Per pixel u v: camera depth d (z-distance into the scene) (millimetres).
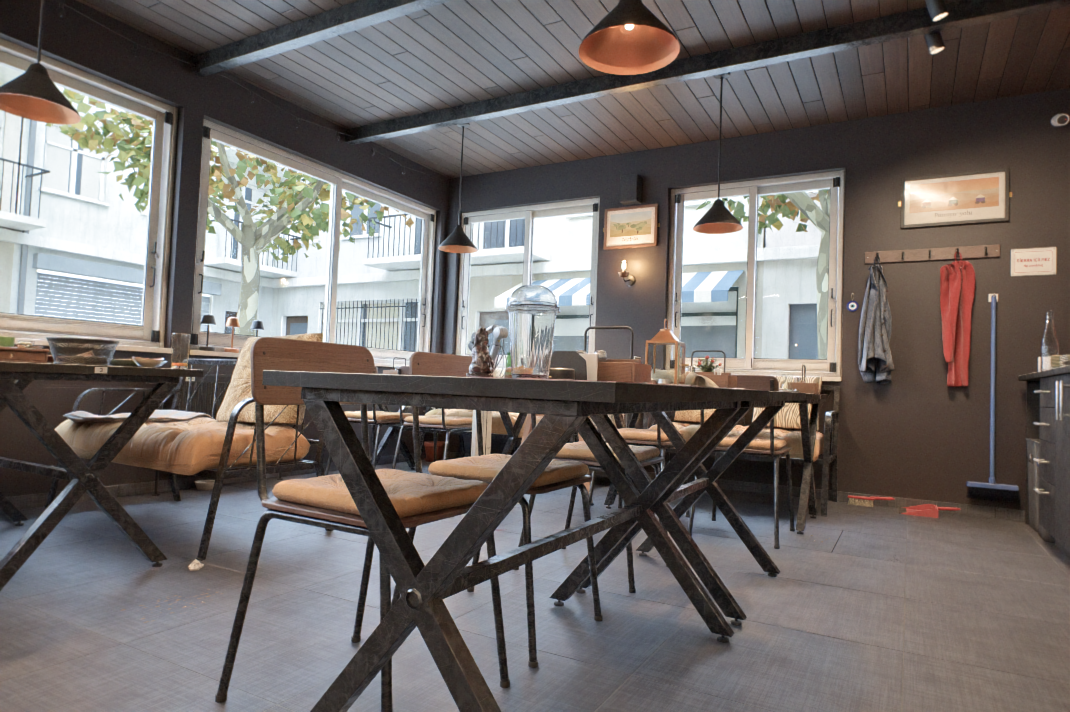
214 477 2695
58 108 2736
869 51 3814
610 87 4193
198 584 2312
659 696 1602
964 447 4336
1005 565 3022
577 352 1753
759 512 4125
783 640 1997
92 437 2993
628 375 1780
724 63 3847
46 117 2754
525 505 1804
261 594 2233
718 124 4939
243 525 3236
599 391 973
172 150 4136
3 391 2069
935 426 4421
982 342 4319
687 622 2121
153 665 1665
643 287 5472
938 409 4418
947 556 3153
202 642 1818
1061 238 4148
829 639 2020
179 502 3742
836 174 4858
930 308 4471
